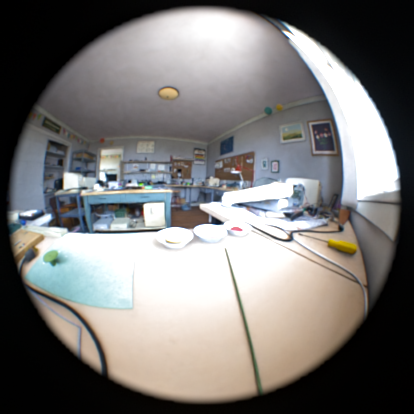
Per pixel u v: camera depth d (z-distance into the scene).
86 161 2.186
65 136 0.923
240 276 0.132
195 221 2.564
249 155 2.143
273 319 0.059
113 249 0.153
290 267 0.132
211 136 3.319
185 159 3.640
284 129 1.352
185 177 3.935
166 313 0.073
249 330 0.054
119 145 2.758
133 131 2.539
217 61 0.605
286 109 1.176
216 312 0.079
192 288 0.111
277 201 0.434
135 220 1.649
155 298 0.088
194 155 3.920
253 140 2.070
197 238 0.243
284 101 1.055
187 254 0.182
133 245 0.181
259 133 1.885
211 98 1.445
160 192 1.389
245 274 0.135
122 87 0.794
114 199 1.142
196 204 4.323
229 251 0.196
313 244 0.185
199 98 1.457
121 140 2.744
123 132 2.439
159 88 1.087
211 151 3.827
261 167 1.963
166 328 0.056
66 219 1.201
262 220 0.368
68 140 1.097
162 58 0.491
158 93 1.210
